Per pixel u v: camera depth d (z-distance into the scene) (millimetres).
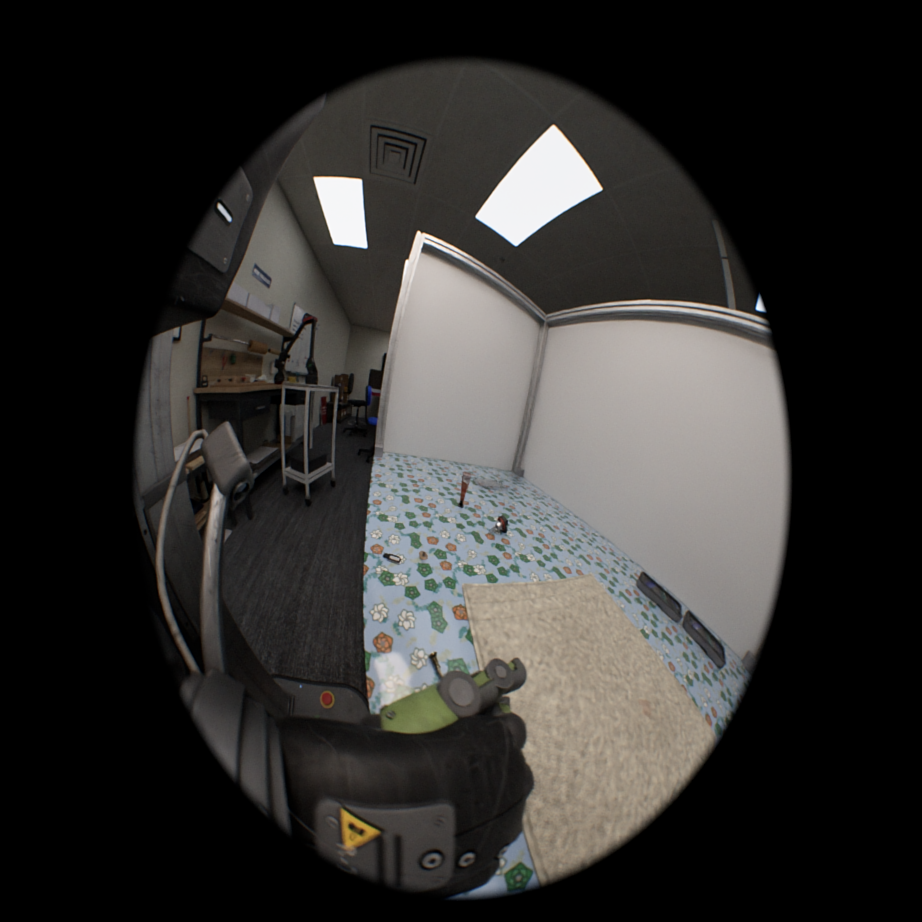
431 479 659
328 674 475
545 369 940
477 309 753
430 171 676
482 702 64
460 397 862
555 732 104
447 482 677
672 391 344
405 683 140
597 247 901
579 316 687
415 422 809
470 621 228
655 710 76
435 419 844
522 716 124
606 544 549
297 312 1638
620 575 386
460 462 968
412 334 682
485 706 64
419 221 1266
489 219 1133
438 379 792
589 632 224
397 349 677
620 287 1136
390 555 296
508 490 789
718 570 160
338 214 941
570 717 115
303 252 1184
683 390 302
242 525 751
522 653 194
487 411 946
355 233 1311
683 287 493
